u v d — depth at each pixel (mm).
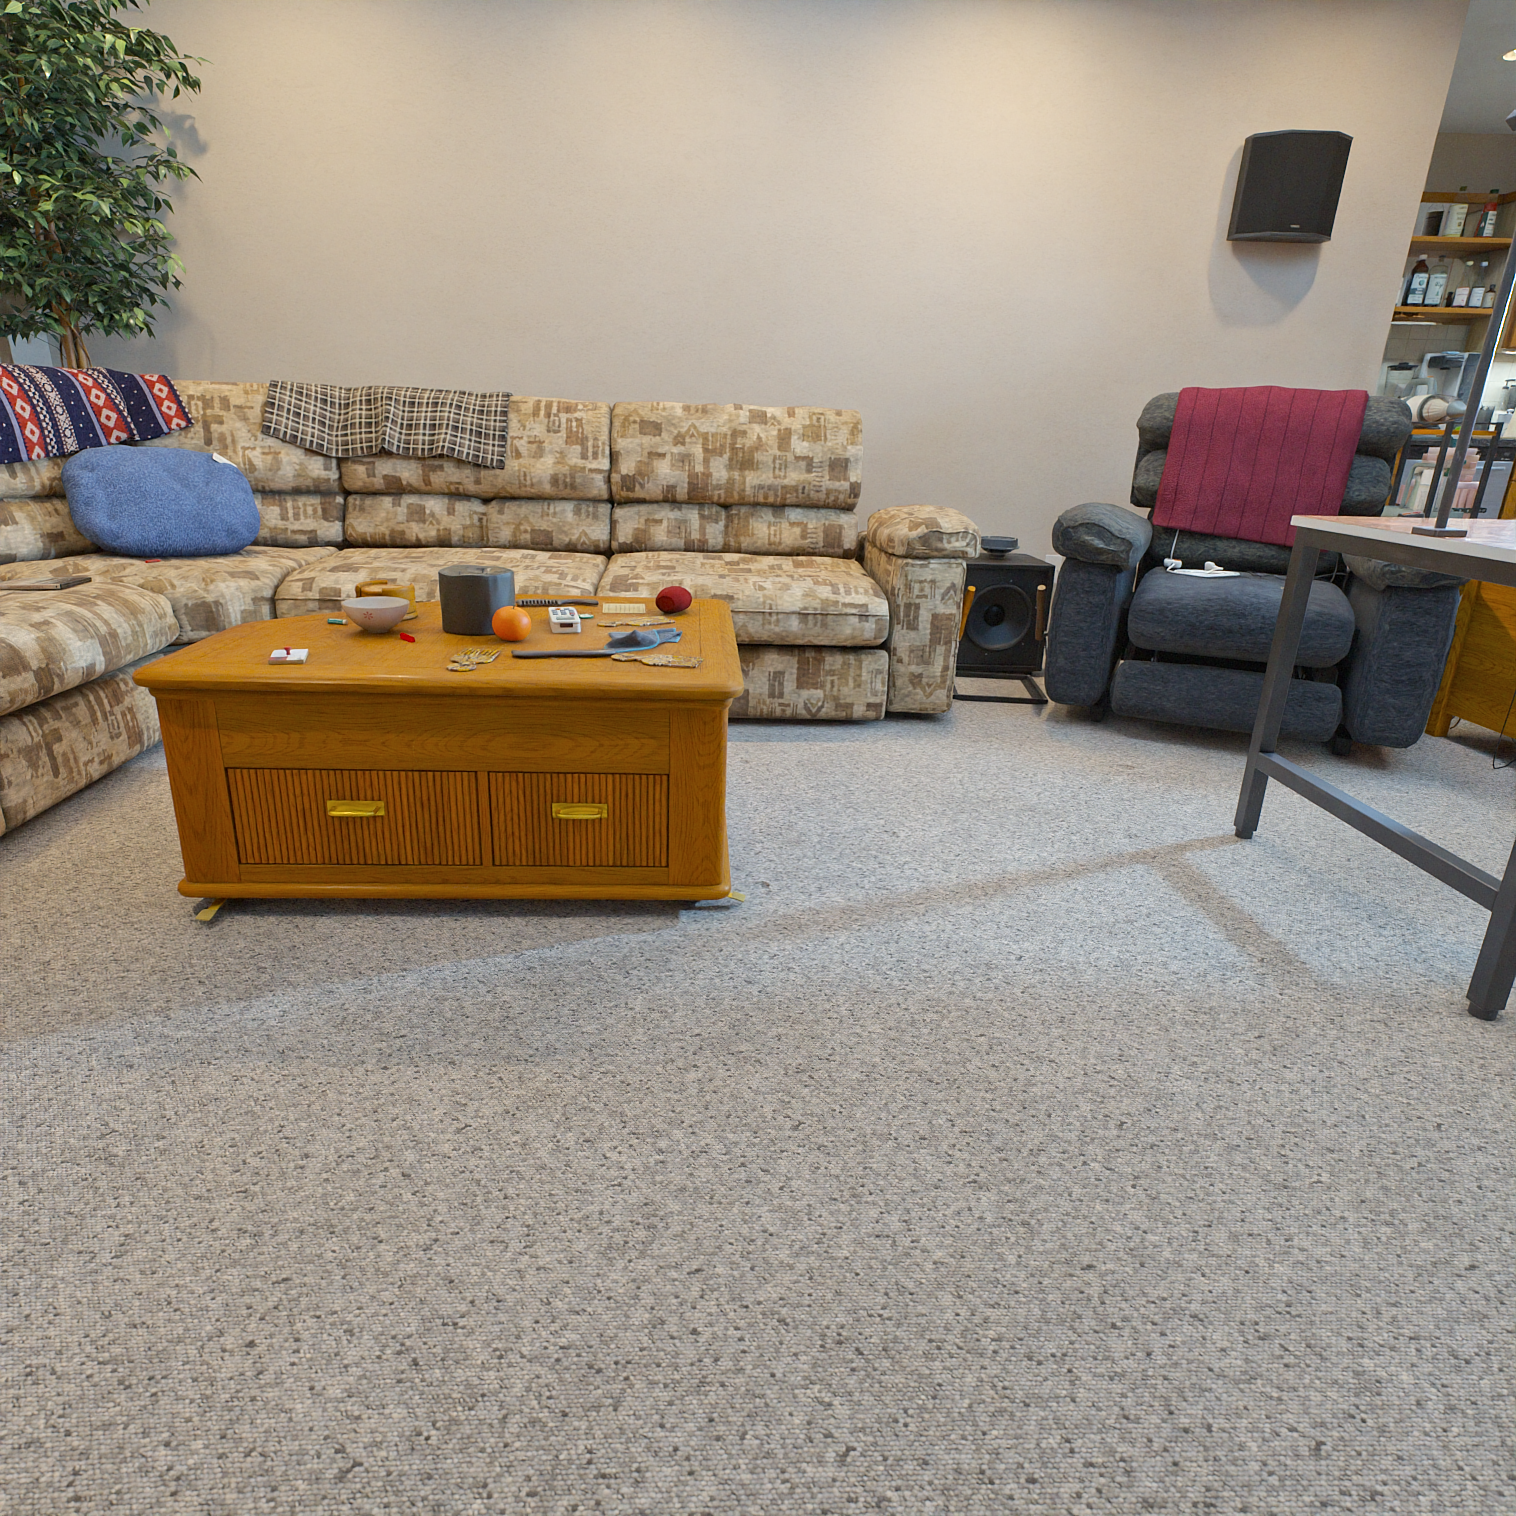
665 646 2007
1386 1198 1274
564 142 3561
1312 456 3177
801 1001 1646
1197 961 1819
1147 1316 1089
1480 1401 1015
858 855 2211
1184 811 2539
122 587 2578
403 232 3628
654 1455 926
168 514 2960
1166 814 2515
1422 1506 915
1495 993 1654
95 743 2382
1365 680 2831
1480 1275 1165
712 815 1842
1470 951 1896
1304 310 3872
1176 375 3925
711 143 3584
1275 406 3214
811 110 3567
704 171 3612
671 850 1861
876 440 3947
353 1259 1125
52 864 2040
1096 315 3838
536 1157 1284
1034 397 3924
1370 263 3830
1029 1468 928
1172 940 1891
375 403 3387
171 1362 1003
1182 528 3336
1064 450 3997
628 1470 913
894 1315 1077
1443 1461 955
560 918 1889
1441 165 5546
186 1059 1454
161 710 1727
